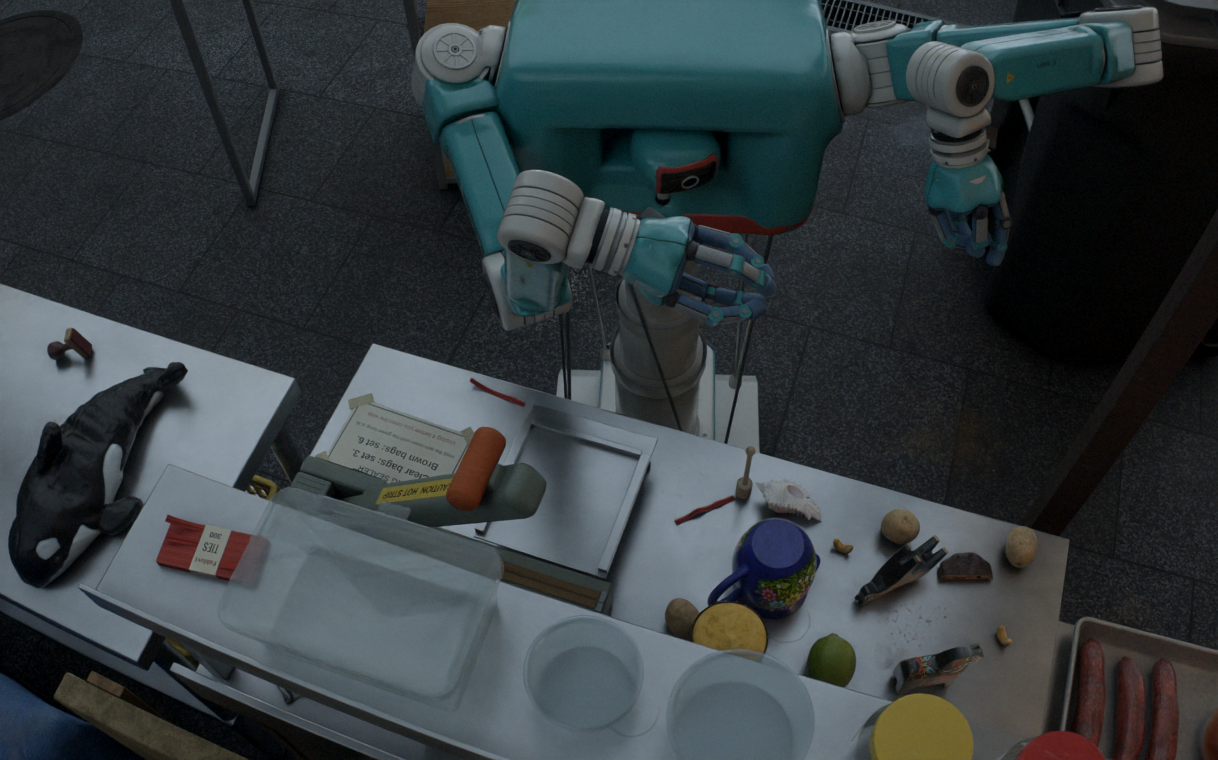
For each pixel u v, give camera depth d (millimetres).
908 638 1236
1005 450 2350
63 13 3439
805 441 2377
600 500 1286
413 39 2416
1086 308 2284
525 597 982
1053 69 1023
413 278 2670
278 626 967
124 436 1487
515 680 936
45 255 2763
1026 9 2140
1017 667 1209
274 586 991
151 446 1537
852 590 1274
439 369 1473
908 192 2810
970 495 2288
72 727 1214
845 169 2861
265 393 1588
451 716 918
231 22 3334
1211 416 2385
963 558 1276
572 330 2566
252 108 3072
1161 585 2145
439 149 2720
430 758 1166
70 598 1394
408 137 2970
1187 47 1571
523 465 1032
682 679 934
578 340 2549
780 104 1233
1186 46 1571
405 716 918
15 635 2123
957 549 1300
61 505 1390
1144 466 2314
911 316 2571
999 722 1171
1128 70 1073
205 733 2010
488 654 951
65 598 1394
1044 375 2464
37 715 1182
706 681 933
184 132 3025
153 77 3189
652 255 942
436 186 2854
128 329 1667
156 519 1033
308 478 1260
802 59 1226
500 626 966
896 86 1279
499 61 1294
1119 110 1782
